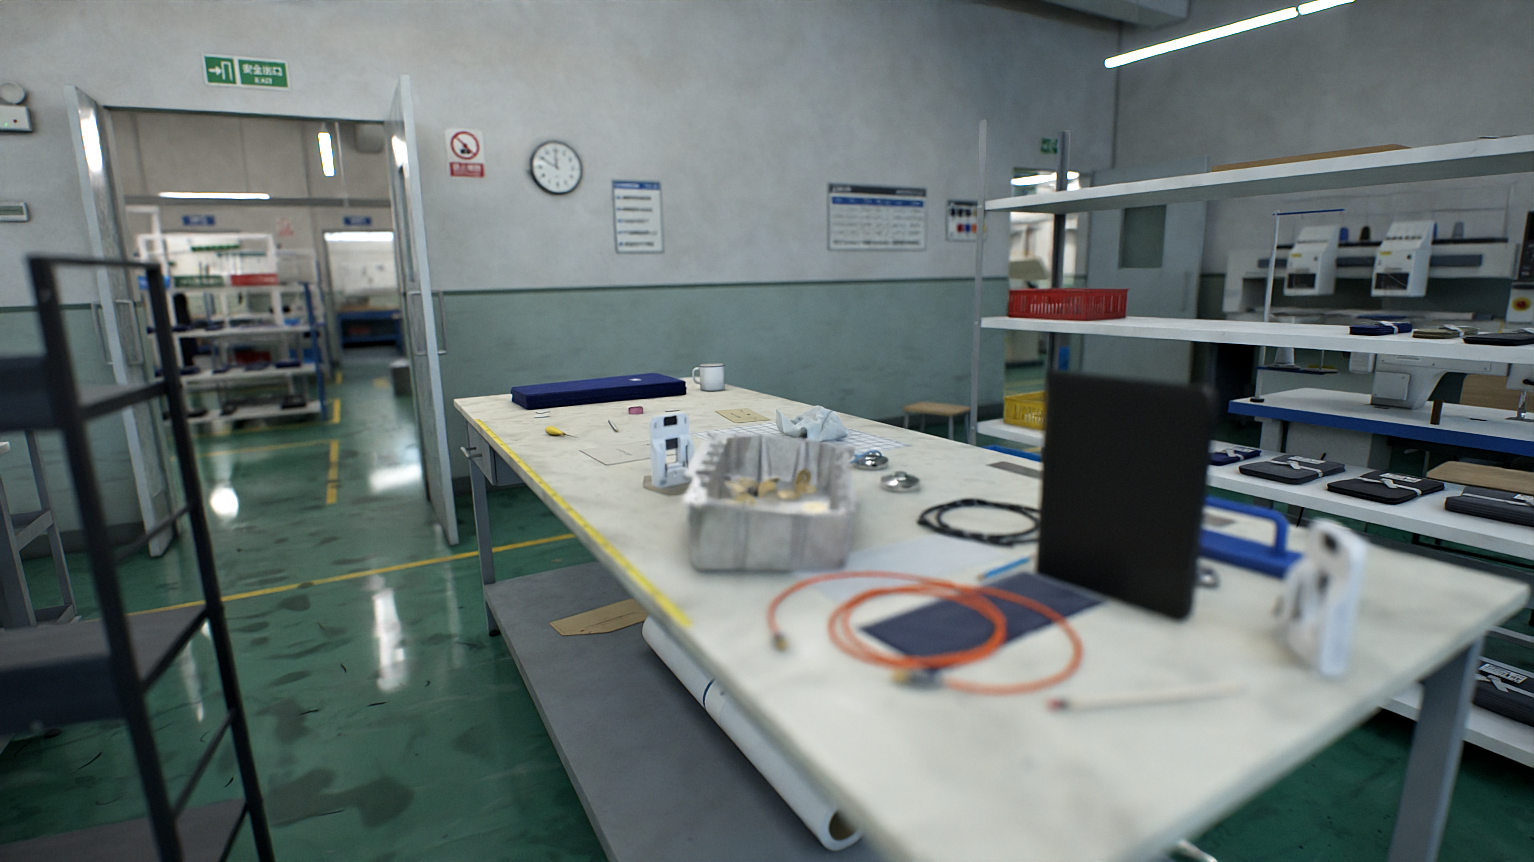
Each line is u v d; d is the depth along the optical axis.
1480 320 4.172
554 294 4.461
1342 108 5.089
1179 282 6.012
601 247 4.552
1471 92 4.468
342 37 3.714
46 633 0.990
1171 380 6.175
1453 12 4.488
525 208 4.296
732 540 0.940
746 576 0.943
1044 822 0.504
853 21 5.143
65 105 3.236
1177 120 6.128
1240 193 2.332
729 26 4.710
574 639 2.157
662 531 1.119
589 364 4.640
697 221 4.831
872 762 0.574
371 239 15.802
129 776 1.861
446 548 3.499
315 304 10.005
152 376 3.621
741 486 1.223
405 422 6.793
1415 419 2.242
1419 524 1.754
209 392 9.180
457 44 3.976
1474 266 4.147
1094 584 0.862
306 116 3.705
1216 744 0.581
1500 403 2.753
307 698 2.226
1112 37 6.431
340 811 1.733
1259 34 5.491
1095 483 0.843
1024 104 6.052
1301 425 2.553
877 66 5.301
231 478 4.888
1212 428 0.748
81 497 0.761
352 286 15.696
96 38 3.248
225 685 1.098
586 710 1.795
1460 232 4.341
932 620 0.807
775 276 5.183
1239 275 5.349
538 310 4.431
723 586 0.913
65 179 3.281
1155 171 6.071
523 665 2.013
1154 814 0.508
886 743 0.597
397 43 3.838
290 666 2.418
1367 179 1.982
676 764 1.586
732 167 4.886
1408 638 0.736
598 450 1.659
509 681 2.311
